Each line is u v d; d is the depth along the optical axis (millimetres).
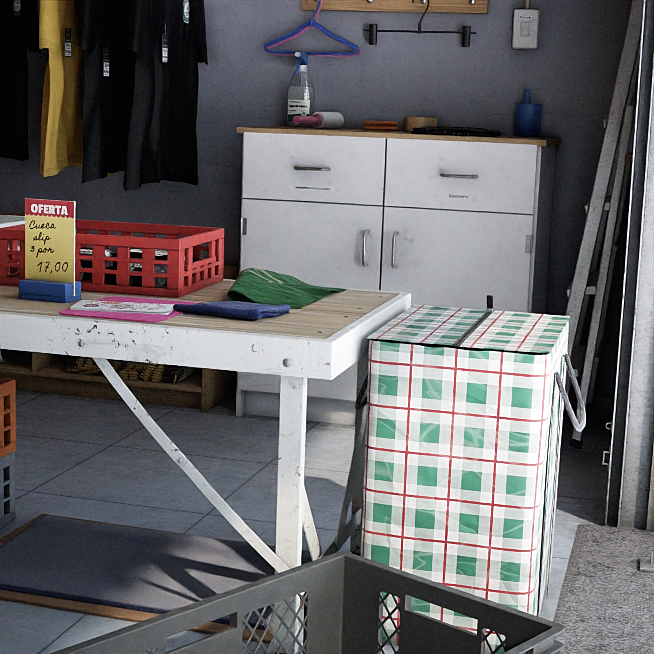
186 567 2507
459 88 3881
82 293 2392
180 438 3516
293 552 2090
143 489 3040
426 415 2110
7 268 2450
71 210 2265
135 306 2215
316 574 1900
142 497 2978
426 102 3915
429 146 3491
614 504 2924
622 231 3817
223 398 3972
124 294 2397
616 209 3337
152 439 3495
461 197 3489
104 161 3742
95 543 2622
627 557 2672
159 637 1679
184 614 1707
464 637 1796
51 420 3659
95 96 3690
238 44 4047
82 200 4279
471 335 2177
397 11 3881
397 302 2431
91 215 4279
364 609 1924
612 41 3738
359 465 2592
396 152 3518
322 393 3688
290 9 3984
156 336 2063
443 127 3684
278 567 2097
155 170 3750
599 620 2330
